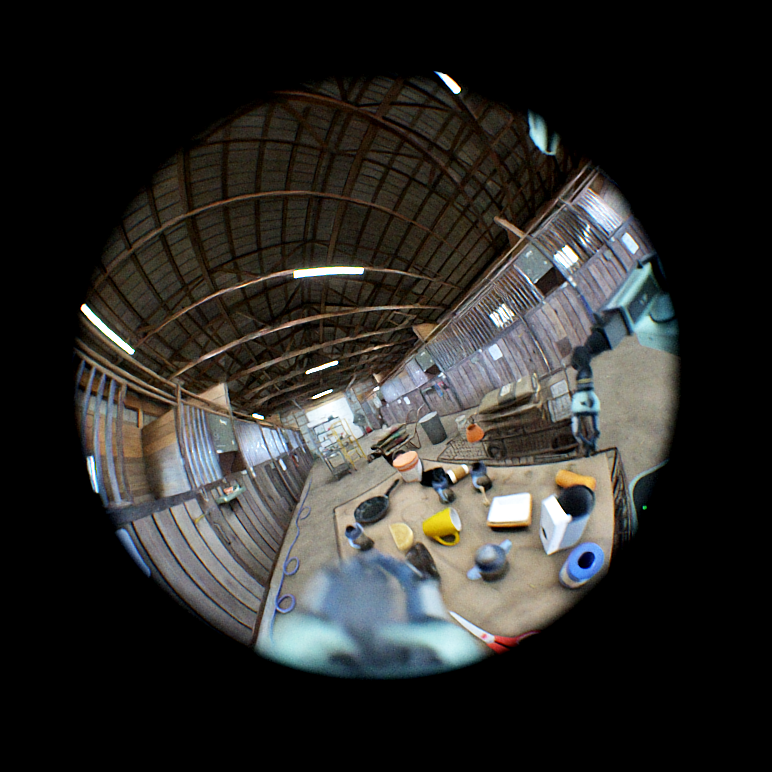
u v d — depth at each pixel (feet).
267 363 10.086
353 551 0.786
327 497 6.642
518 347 5.429
